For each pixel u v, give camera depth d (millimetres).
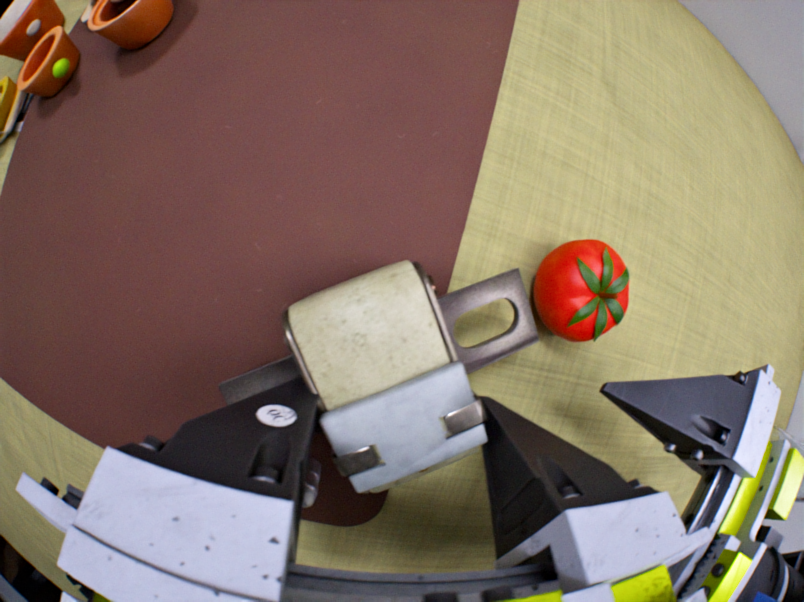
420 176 174
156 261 154
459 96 172
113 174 142
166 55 137
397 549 199
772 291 256
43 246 134
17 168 117
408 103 168
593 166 193
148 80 137
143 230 150
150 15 107
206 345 164
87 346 149
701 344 230
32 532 137
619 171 197
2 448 129
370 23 158
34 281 134
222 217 159
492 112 176
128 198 146
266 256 165
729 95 219
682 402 103
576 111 187
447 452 104
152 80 138
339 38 156
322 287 172
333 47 157
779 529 240
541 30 177
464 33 168
